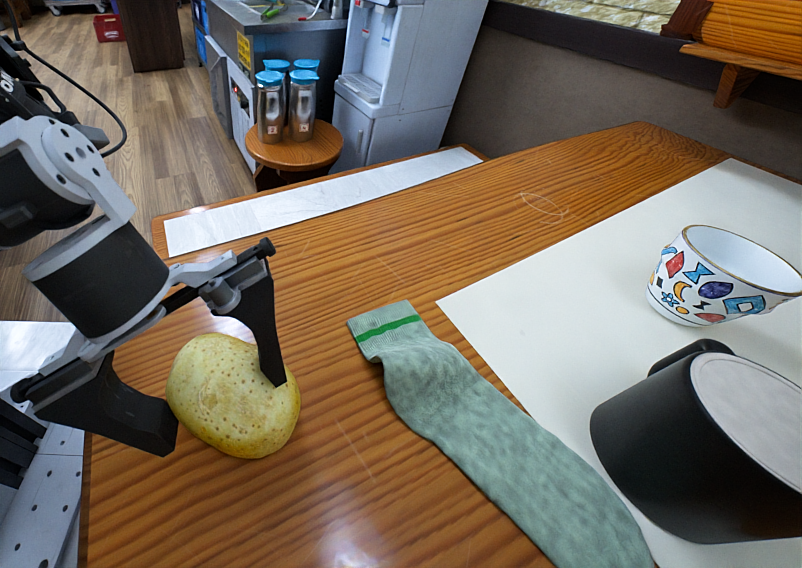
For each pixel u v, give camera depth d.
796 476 0.147
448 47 1.016
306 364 0.278
